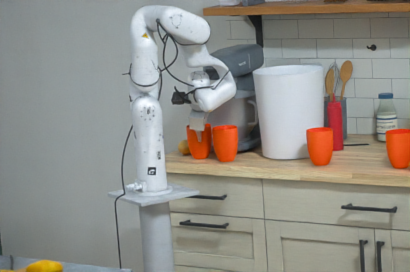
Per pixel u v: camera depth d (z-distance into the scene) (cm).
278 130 424.7
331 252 412.5
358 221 403.9
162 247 397.9
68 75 533.9
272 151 428.4
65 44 531.5
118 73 519.4
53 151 546.7
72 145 540.2
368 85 457.8
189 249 443.5
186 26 386.8
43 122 546.5
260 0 466.8
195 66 401.0
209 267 439.4
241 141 447.9
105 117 527.5
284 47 473.6
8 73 552.0
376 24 451.4
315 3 448.1
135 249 532.6
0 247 573.7
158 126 391.9
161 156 394.4
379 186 397.4
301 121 423.0
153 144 392.0
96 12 519.4
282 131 424.2
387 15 448.4
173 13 383.4
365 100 459.6
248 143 445.1
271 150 428.6
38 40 539.1
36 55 541.3
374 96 457.4
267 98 424.1
